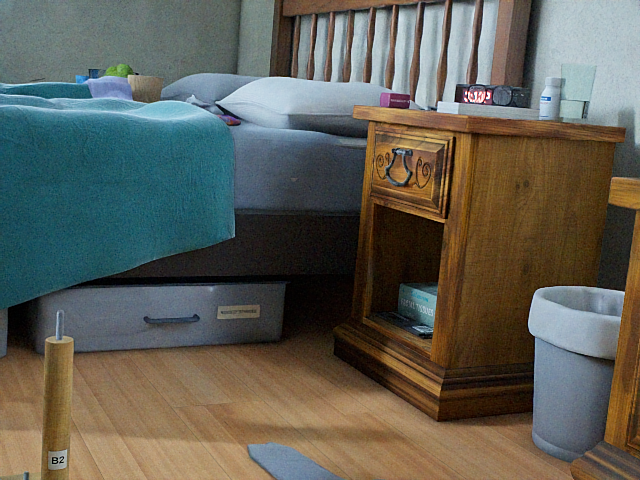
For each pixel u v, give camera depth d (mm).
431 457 1556
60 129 1819
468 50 2482
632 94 1940
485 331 1776
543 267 1812
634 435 1291
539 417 1629
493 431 1707
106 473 1388
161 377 1862
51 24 3708
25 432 1521
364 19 3016
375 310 2108
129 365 1924
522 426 1747
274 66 3507
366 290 2040
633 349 1313
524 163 1742
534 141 1743
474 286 1743
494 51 2249
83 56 3788
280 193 2083
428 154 1767
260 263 2074
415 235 2119
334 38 3215
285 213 2104
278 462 1458
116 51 3844
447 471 1502
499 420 1770
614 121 1987
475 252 1729
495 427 1729
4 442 1473
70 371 1002
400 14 2807
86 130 1842
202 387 1821
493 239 1743
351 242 2172
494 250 1749
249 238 2050
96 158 1849
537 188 1768
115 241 1888
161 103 2180
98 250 1883
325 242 2140
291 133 2093
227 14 4030
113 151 1862
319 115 2142
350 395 1846
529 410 1833
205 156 1952
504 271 1769
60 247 1854
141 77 2518
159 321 2014
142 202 1911
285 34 3494
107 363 1925
